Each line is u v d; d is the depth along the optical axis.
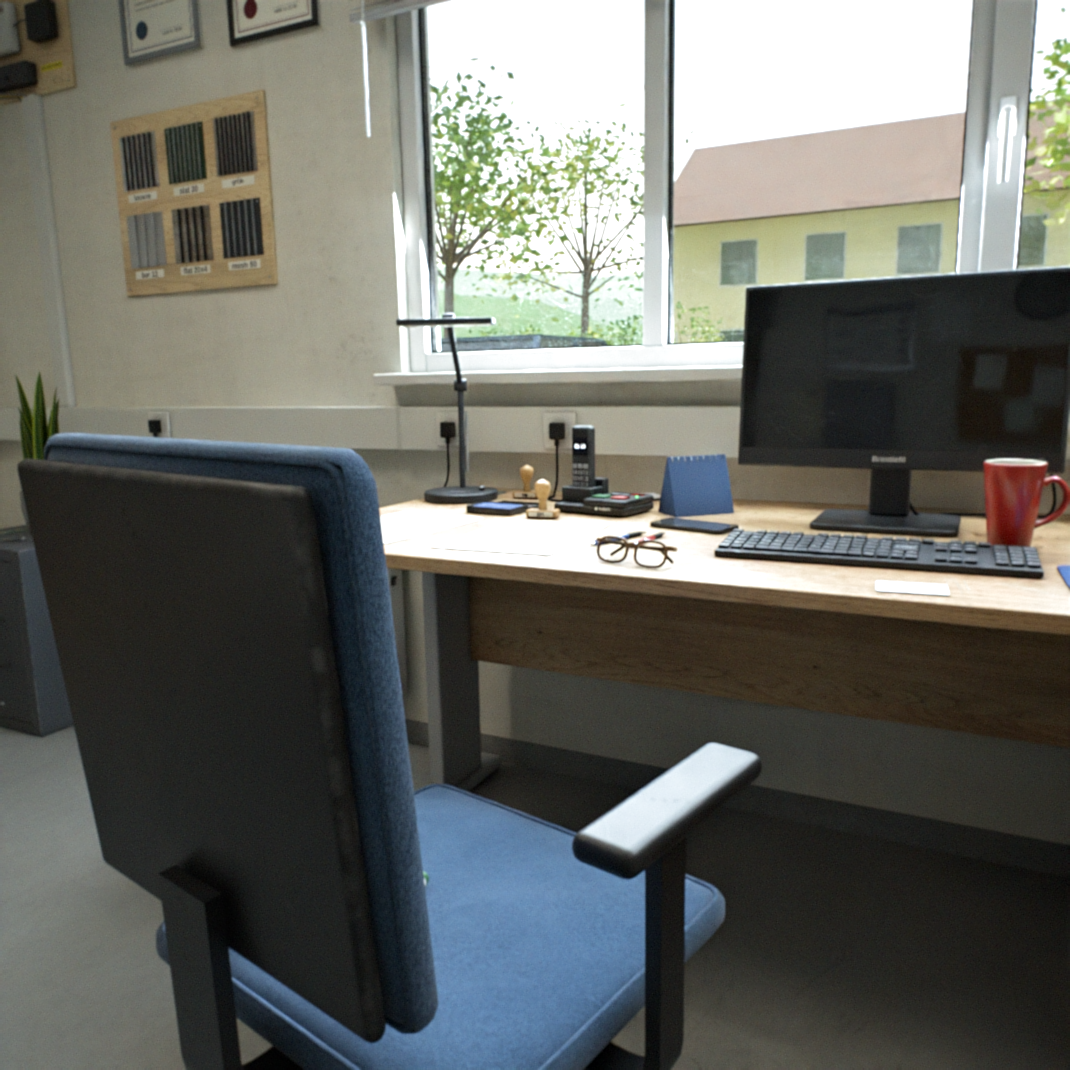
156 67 2.520
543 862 1.032
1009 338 1.471
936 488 1.780
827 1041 1.366
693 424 1.934
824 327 1.602
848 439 1.599
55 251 2.819
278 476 0.573
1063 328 1.435
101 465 0.715
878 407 1.572
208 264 2.540
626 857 0.656
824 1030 1.389
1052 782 1.774
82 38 2.631
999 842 1.837
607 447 2.035
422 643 2.435
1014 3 1.598
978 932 1.621
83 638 0.761
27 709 2.611
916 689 1.708
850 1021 1.407
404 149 2.241
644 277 2.015
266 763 0.613
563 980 0.830
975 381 1.499
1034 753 1.781
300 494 0.525
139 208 2.625
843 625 1.750
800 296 1.616
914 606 1.079
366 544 0.547
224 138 2.435
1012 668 1.625
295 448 0.569
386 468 2.391
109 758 0.788
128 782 0.774
